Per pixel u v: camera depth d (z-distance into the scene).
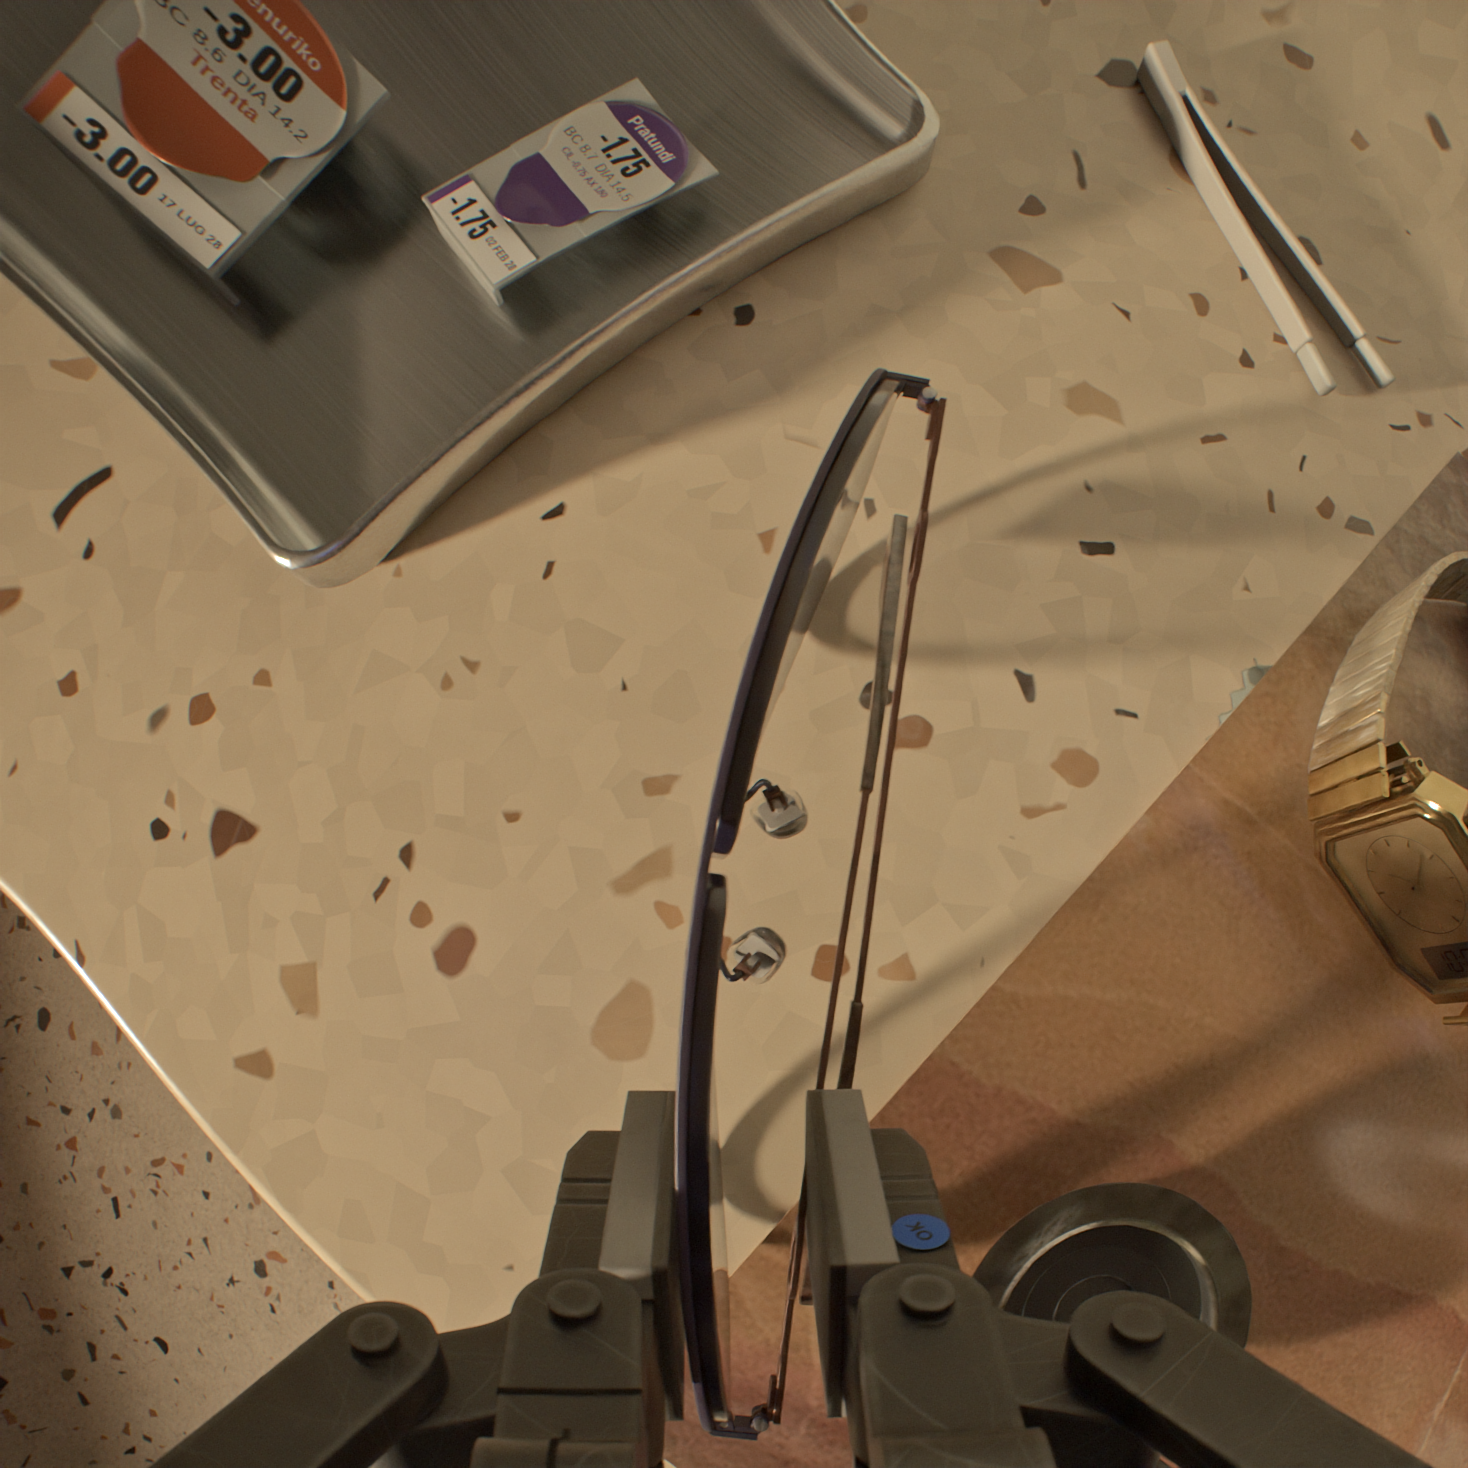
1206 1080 0.172
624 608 0.155
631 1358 0.080
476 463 0.141
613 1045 0.158
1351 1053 0.176
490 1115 0.156
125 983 0.143
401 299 0.139
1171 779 0.170
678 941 0.159
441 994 0.154
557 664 0.154
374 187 0.136
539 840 0.155
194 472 0.138
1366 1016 0.176
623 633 0.155
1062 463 0.164
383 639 0.148
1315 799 0.158
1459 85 0.173
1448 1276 0.183
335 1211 0.152
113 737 0.140
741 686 0.099
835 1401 0.104
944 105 0.155
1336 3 0.167
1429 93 0.172
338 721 0.148
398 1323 0.079
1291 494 0.171
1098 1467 0.087
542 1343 0.080
